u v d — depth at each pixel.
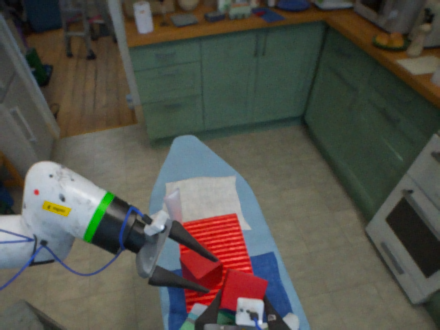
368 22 1.622
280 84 2.143
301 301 1.640
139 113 2.667
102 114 2.922
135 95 2.527
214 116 2.282
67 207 0.433
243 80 2.068
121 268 1.851
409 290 1.545
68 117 2.945
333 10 1.764
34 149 2.213
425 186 1.316
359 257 1.771
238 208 0.904
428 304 1.528
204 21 1.781
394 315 1.551
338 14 1.719
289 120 2.507
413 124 1.332
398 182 1.501
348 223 1.923
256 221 0.871
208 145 2.495
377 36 1.418
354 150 1.821
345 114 1.832
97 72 3.503
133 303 1.709
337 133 1.963
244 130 2.517
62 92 3.277
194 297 0.743
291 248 1.844
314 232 1.901
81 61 3.741
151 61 1.838
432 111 1.218
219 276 0.720
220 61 1.924
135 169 2.385
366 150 1.648
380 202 1.671
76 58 3.813
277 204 2.060
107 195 0.466
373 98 1.549
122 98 3.076
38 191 0.420
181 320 0.714
